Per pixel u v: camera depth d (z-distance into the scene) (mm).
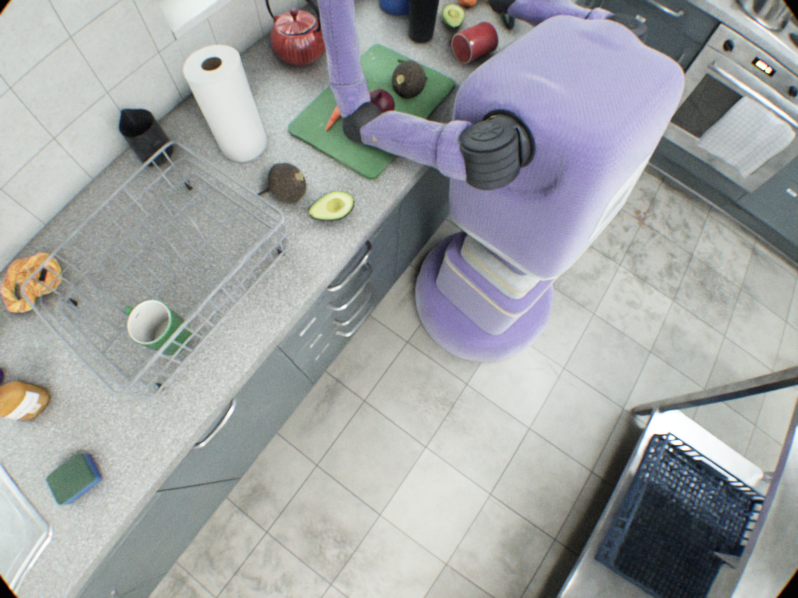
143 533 891
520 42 815
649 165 2142
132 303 814
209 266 849
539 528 1504
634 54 768
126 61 816
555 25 832
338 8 715
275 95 1023
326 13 723
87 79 766
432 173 1209
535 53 785
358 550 1457
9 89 636
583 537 1494
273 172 842
